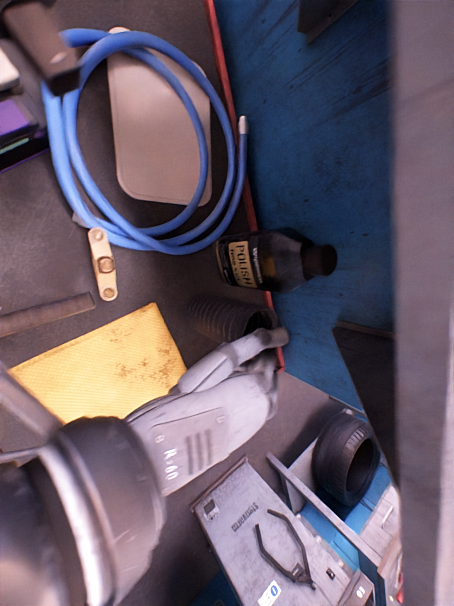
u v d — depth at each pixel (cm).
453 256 6.8
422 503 10.8
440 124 6.0
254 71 35.1
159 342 34.7
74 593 7.1
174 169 34.1
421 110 6.2
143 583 145.2
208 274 39.8
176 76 32.6
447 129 6.0
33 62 7.5
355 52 25.1
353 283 35.1
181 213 34.7
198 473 11.9
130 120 30.2
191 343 39.7
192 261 37.8
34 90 25.1
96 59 26.1
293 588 113.1
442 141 6.1
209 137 36.5
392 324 32.7
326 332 42.8
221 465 168.4
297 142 33.9
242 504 150.8
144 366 35.1
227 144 37.9
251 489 157.6
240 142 37.7
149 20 30.1
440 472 9.6
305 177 34.9
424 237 7.1
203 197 37.2
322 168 32.4
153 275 34.6
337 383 45.4
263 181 41.5
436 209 6.7
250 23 33.0
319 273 25.1
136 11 29.2
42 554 6.3
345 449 180.0
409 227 7.3
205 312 32.6
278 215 41.6
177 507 151.8
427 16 5.6
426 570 12.2
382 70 24.0
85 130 27.9
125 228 29.4
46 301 28.0
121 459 8.7
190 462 11.2
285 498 204.9
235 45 36.1
